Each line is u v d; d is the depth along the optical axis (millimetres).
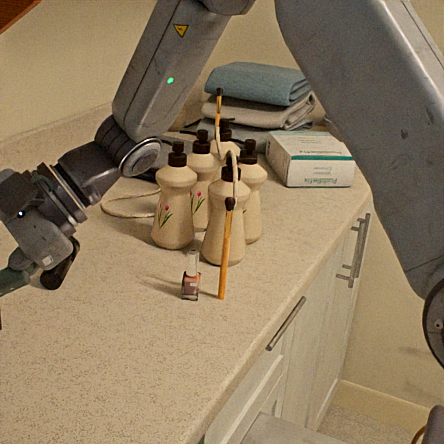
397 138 412
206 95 2041
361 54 413
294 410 1589
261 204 1331
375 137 422
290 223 1260
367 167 431
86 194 590
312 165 1414
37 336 867
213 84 1607
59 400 760
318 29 428
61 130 1414
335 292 1663
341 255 1611
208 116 1639
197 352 865
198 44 528
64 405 753
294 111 1692
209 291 1008
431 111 394
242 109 1619
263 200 1351
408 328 2031
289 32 443
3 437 701
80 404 757
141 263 1069
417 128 402
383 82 408
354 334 2116
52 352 839
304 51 439
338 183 1445
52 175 577
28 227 572
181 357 853
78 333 881
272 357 1250
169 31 507
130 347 863
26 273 582
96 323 905
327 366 1890
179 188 1073
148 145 596
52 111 1404
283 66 1909
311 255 1146
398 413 2143
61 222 580
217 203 1043
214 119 1666
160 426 736
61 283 968
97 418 739
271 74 1610
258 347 906
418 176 408
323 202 1369
